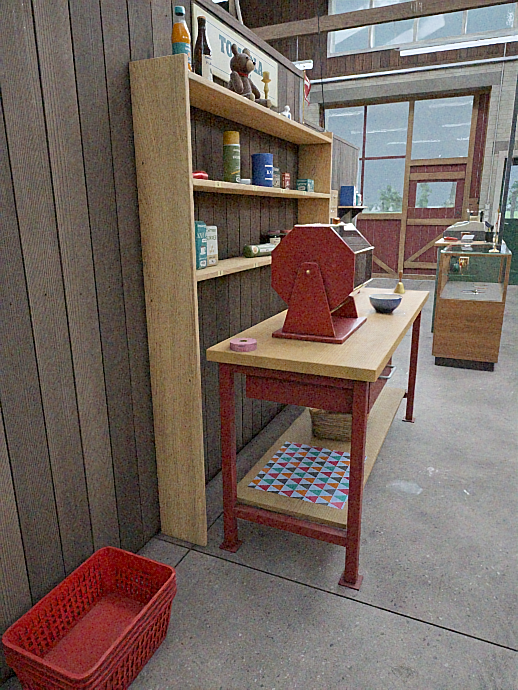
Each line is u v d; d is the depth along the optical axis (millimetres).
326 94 8460
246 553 1789
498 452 2526
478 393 3351
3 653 1266
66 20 1244
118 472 1625
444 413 3022
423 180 8476
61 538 1418
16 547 1270
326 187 2827
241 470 2369
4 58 1101
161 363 1695
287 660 1359
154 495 1836
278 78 2481
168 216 1539
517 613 1511
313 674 1317
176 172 1489
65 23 1242
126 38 1450
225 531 1803
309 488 1843
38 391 1285
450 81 7654
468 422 2890
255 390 1651
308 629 1460
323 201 2854
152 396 1749
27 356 1241
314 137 2556
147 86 1458
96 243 1423
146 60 1439
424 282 8702
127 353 1604
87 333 1427
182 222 1523
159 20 1581
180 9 1510
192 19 1736
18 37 1127
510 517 1987
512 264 8160
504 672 1318
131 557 1478
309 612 1522
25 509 1285
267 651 1387
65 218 1308
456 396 3300
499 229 4563
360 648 1394
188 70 1416
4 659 1271
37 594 1354
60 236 1299
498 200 7774
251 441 2670
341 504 1741
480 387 3466
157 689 1278
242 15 8739
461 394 3335
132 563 1483
